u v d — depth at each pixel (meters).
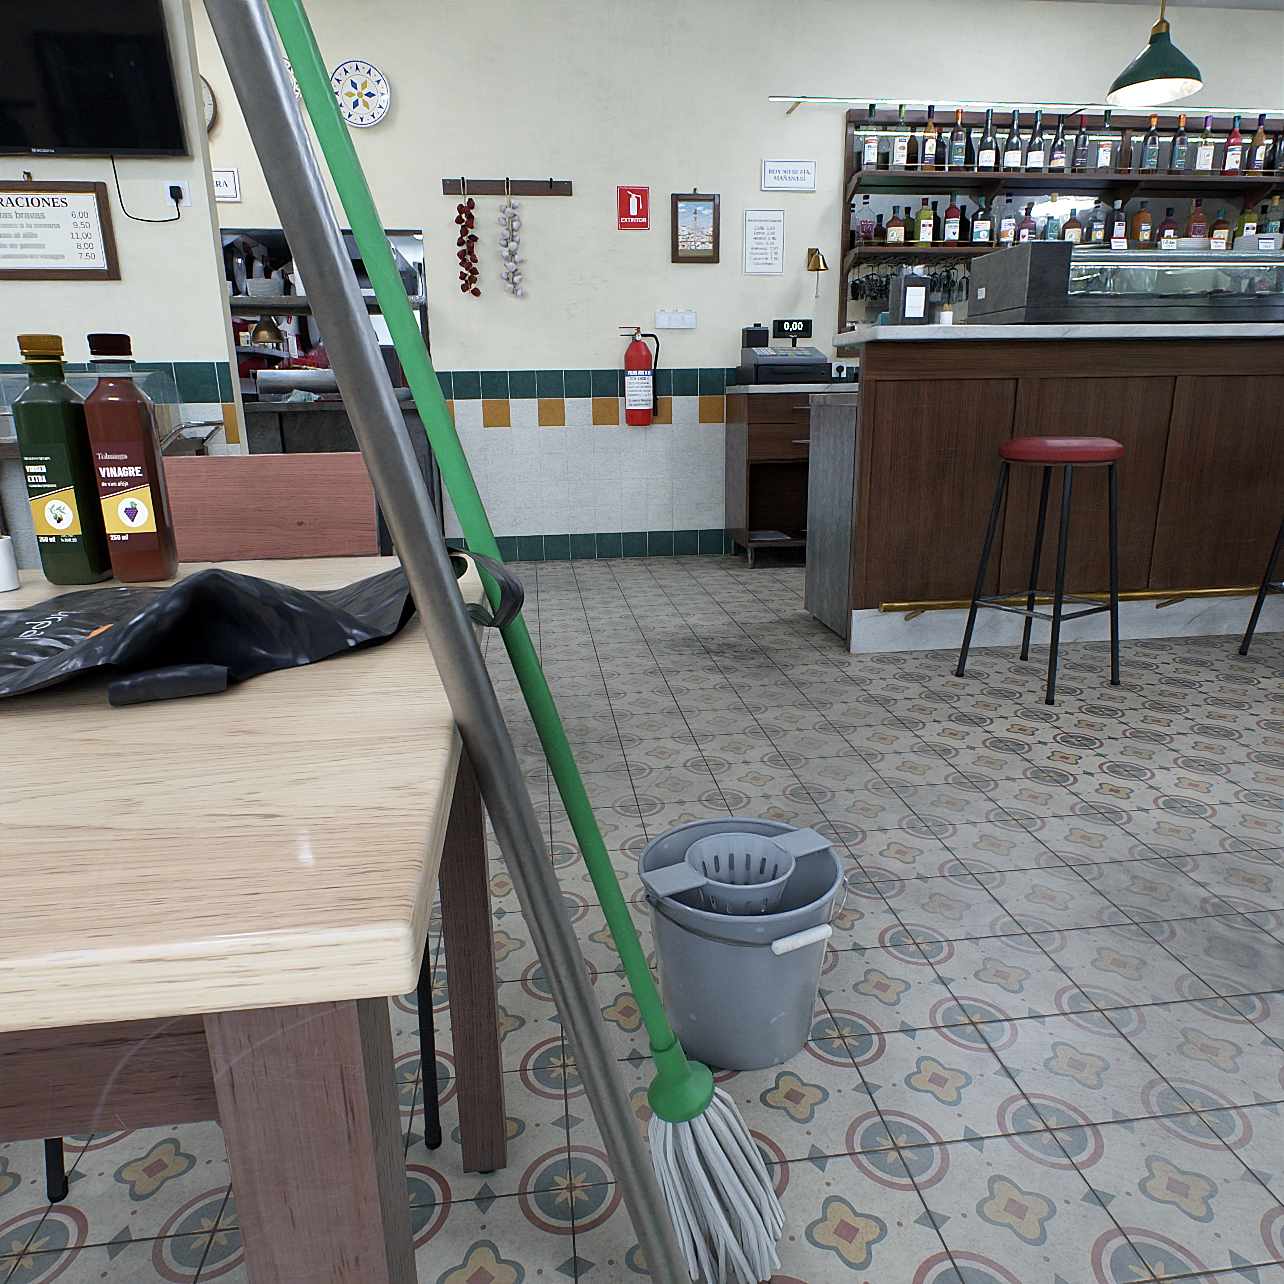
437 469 4.876
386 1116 0.348
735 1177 0.890
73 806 0.358
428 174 4.538
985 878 1.701
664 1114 0.882
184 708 0.472
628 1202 0.528
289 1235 0.327
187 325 3.275
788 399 4.524
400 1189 0.371
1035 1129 1.121
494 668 3.082
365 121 4.416
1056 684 2.821
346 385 0.390
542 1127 1.136
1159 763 2.213
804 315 4.957
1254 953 1.463
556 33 4.448
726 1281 0.919
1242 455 3.199
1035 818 1.937
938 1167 1.068
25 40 2.878
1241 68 4.914
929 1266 0.947
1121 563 3.248
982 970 1.431
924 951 1.482
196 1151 1.107
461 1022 1.000
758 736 2.429
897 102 4.476
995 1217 1.002
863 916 1.584
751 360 4.643
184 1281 0.943
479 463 4.937
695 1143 0.896
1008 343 2.971
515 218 4.573
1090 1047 1.259
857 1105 1.163
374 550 1.371
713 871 1.318
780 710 2.627
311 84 0.631
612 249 4.741
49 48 2.894
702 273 4.831
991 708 2.616
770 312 4.929
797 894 1.361
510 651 0.760
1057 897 1.634
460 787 0.927
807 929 1.149
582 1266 0.953
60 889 0.297
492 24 4.403
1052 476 3.127
